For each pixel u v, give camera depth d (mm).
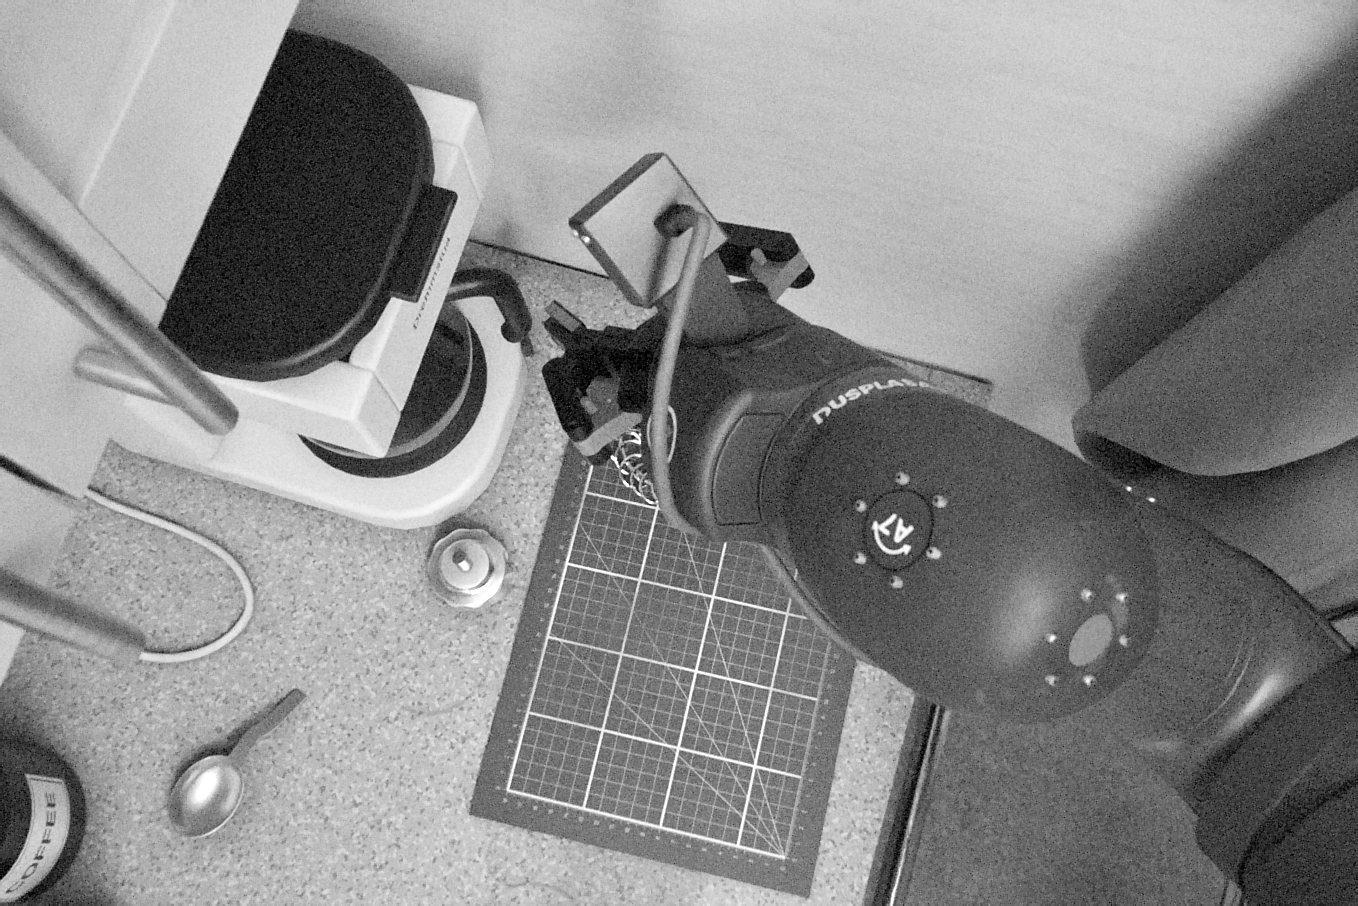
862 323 977
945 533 448
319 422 722
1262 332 593
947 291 889
